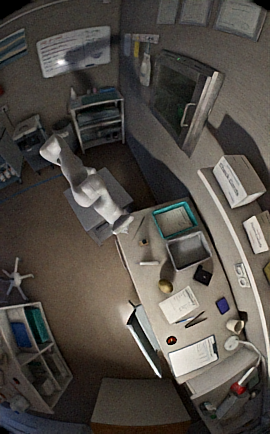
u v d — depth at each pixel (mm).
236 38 168
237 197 437
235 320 705
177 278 849
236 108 420
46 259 1504
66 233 1632
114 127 1985
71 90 1290
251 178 419
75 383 977
